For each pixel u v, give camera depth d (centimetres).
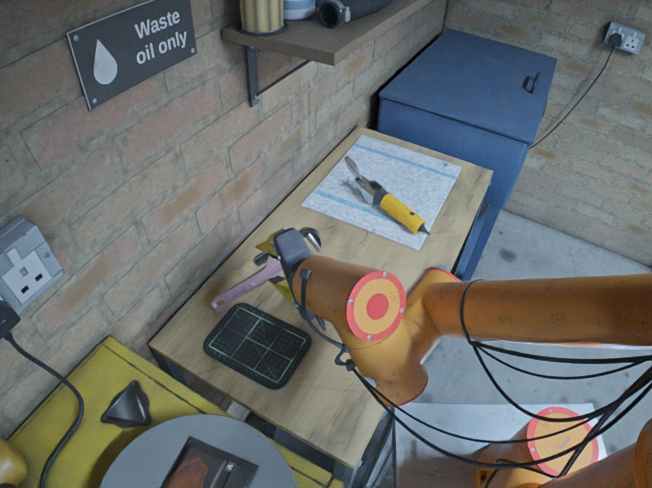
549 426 58.5
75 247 55.9
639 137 169.5
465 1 172.1
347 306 44.6
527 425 59.5
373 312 46.3
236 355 76.5
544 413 60.0
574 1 150.4
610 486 31.1
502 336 47.6
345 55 60.9
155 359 83.1
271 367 75.2
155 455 50.9
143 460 50.3
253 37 62.4
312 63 95.2
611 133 175.5
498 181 129.0
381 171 116.3
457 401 154.0
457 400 154.3
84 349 63.8
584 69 164.9
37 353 55.4
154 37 53.4
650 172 175.8
